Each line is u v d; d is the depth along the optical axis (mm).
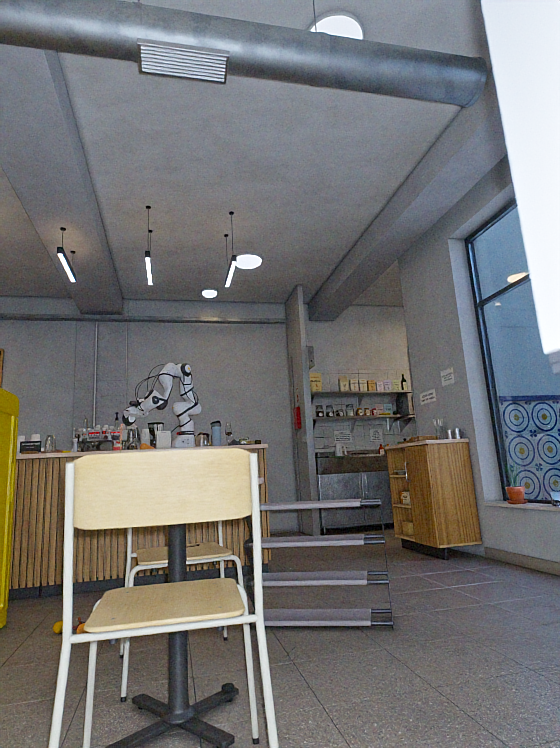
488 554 3786
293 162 3785
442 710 1491
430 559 3870
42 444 5799
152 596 1265
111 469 1045
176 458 1064
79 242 4321
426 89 2426
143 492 1050
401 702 1556
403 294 5164
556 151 491
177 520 1062
